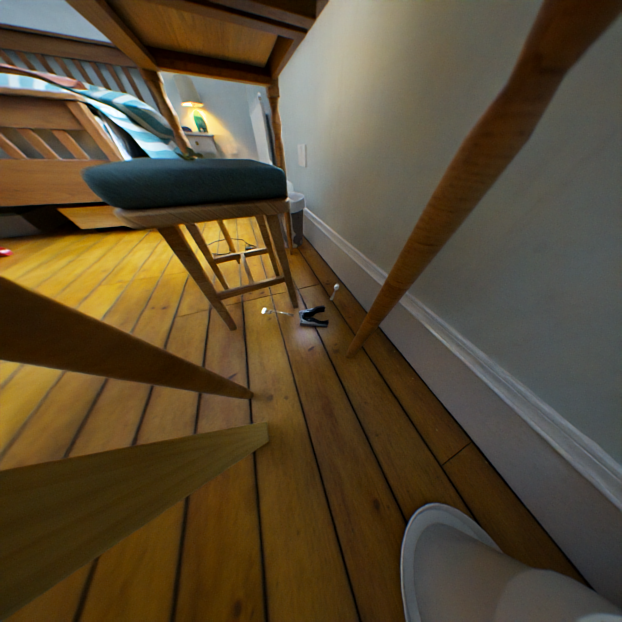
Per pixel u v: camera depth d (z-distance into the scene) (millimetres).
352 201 537
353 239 596
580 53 71
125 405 379
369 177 436
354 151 462
